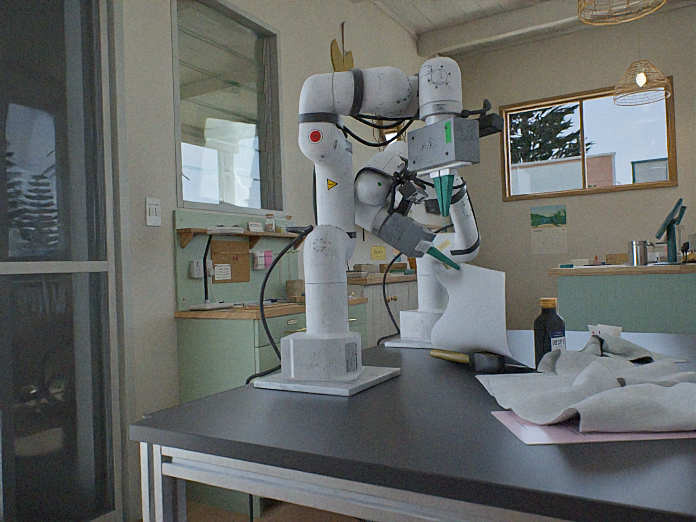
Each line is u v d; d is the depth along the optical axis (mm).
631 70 4174
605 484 531
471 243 1435
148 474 809
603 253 4742
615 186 4742
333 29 3664
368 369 1105
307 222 3318
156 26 2392
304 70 3353
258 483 706
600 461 592
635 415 674
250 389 1021
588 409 668
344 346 1018
